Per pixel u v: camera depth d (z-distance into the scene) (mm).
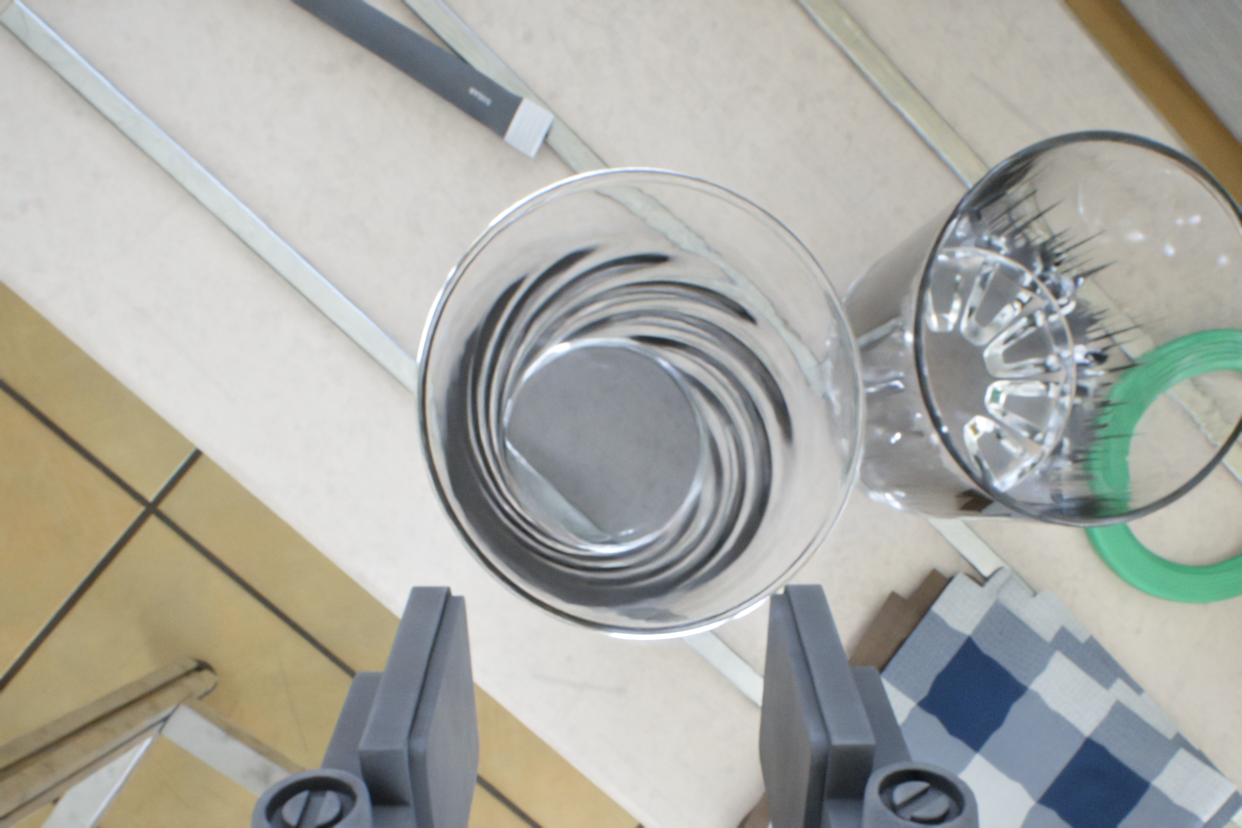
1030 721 319
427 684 128
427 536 300
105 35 271
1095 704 321
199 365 286
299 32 276
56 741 786
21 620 1090
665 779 319
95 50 271
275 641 1120
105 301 281
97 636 1100
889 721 135
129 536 1089
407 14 278
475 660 307
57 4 269
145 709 920
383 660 1135
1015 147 300
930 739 316
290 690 1130
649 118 288
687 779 320
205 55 274
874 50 289
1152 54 325
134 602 1099
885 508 313
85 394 1061
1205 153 342
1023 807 323
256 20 274
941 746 317
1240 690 334
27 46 268
